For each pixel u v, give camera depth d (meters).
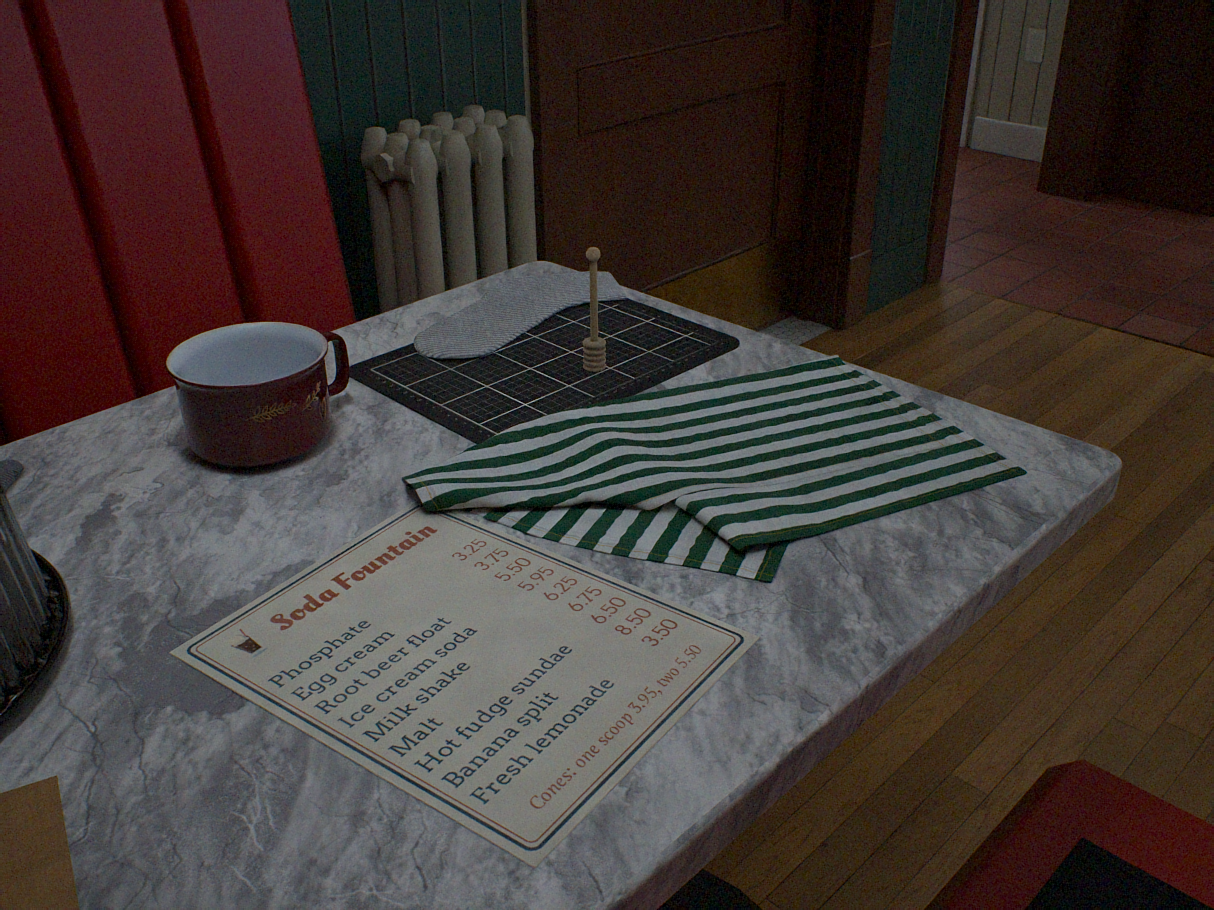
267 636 0.717
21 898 0.547
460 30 1.854
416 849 0.573
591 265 0.999
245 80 1.441
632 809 0.595
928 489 0.863
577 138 2.285
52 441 0.940
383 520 0.834
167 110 1.380
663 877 0.571
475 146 1.721
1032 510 0.839
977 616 0.772
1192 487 2.320
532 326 1.122
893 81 2.817
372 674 0.686
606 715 0.654
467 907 0.543
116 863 0.567
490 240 1.786
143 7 1.338
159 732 0.646
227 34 1.414
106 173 1.344
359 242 1.849
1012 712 1.757
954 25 2.956
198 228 1.435
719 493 0.843
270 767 0.622
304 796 0.604
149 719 0.656
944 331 2.998
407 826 0.586
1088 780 1.006
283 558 0.793
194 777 0.616
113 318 1.396
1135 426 2.543
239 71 1.433
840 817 1.580
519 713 0.655
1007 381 2.741
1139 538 2.163
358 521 0.833
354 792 0.606
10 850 0.573
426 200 1.665
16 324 1.306
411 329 1.131
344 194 1.799
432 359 1.066
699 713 0.656
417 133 1.738
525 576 0.770
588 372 1.039
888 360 2.848
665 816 0.591
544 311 1.148
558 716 0.653
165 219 1.403
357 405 0.991
